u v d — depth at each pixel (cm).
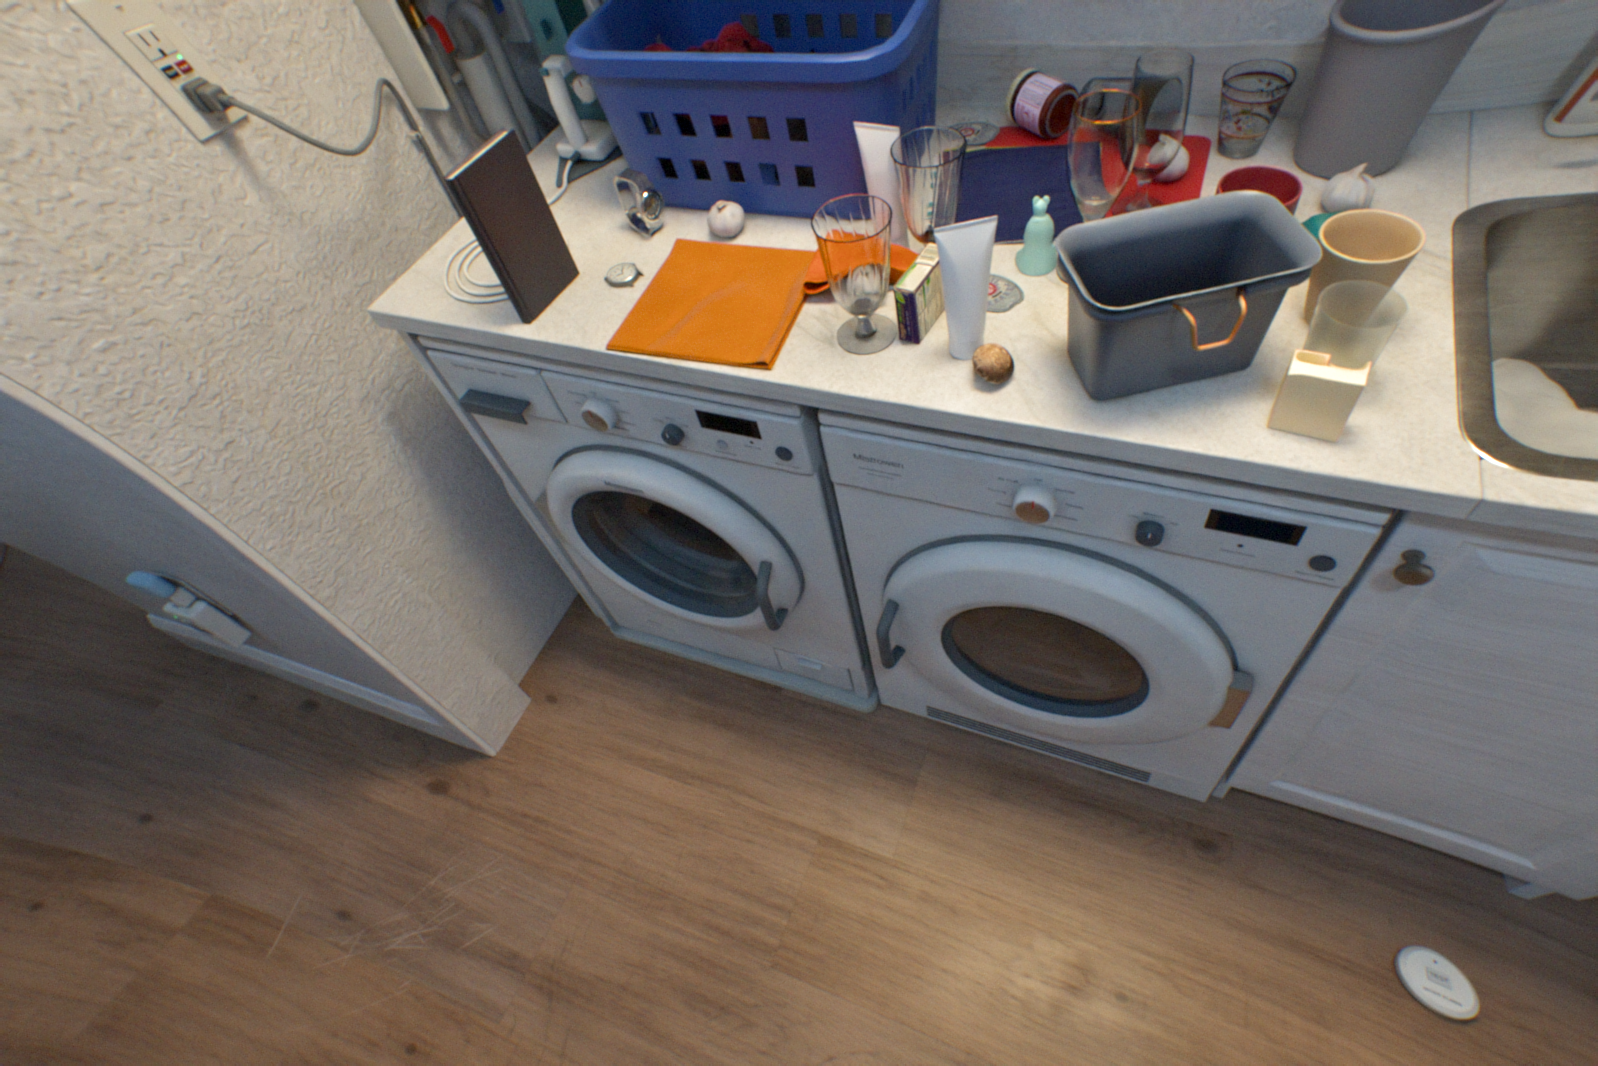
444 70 126.0
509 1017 138.9
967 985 132.1
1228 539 87.8
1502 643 87.4
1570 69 100.4
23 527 148.8
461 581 156.6
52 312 90.9
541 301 106.7
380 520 136.8
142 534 128.6
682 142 108.5
